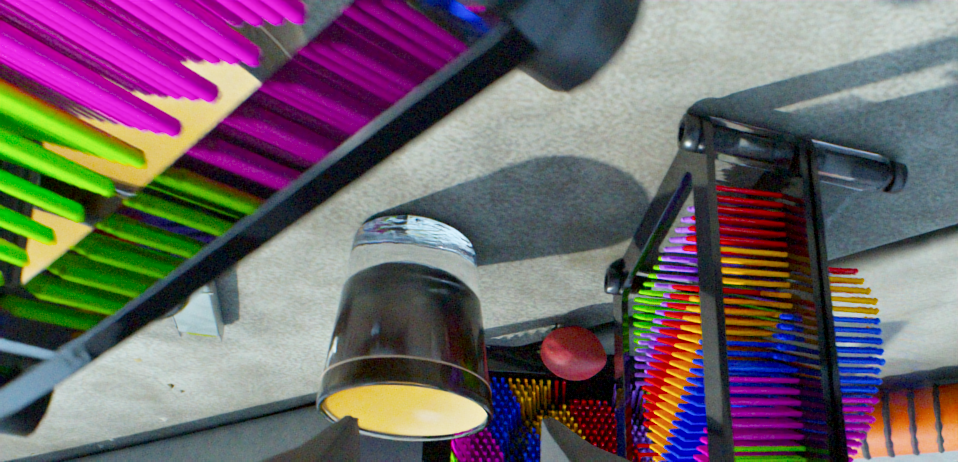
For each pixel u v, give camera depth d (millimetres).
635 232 284
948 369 411
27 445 439
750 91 225
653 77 218
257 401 401
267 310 320
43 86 67
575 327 336
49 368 74
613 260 300
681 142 229
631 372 371
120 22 61
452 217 270
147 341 338
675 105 228
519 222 275
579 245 289
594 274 308
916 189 271
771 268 247
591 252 294
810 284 223
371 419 271
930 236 304
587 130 235
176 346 343
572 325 345
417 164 245
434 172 249
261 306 317
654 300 279
